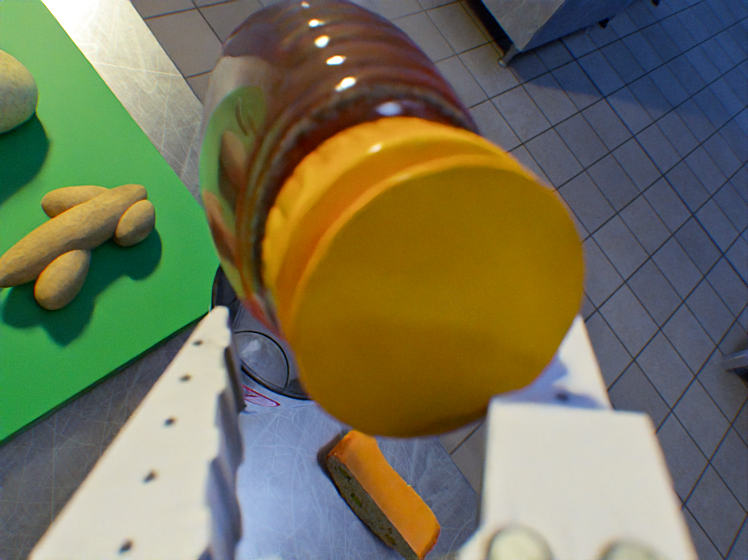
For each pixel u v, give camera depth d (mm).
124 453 74
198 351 94
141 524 64
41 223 337
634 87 2355
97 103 380
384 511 341
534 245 67
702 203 2251
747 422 1877
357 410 71
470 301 68
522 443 58
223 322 102
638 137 2228
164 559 59
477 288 67
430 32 1916
